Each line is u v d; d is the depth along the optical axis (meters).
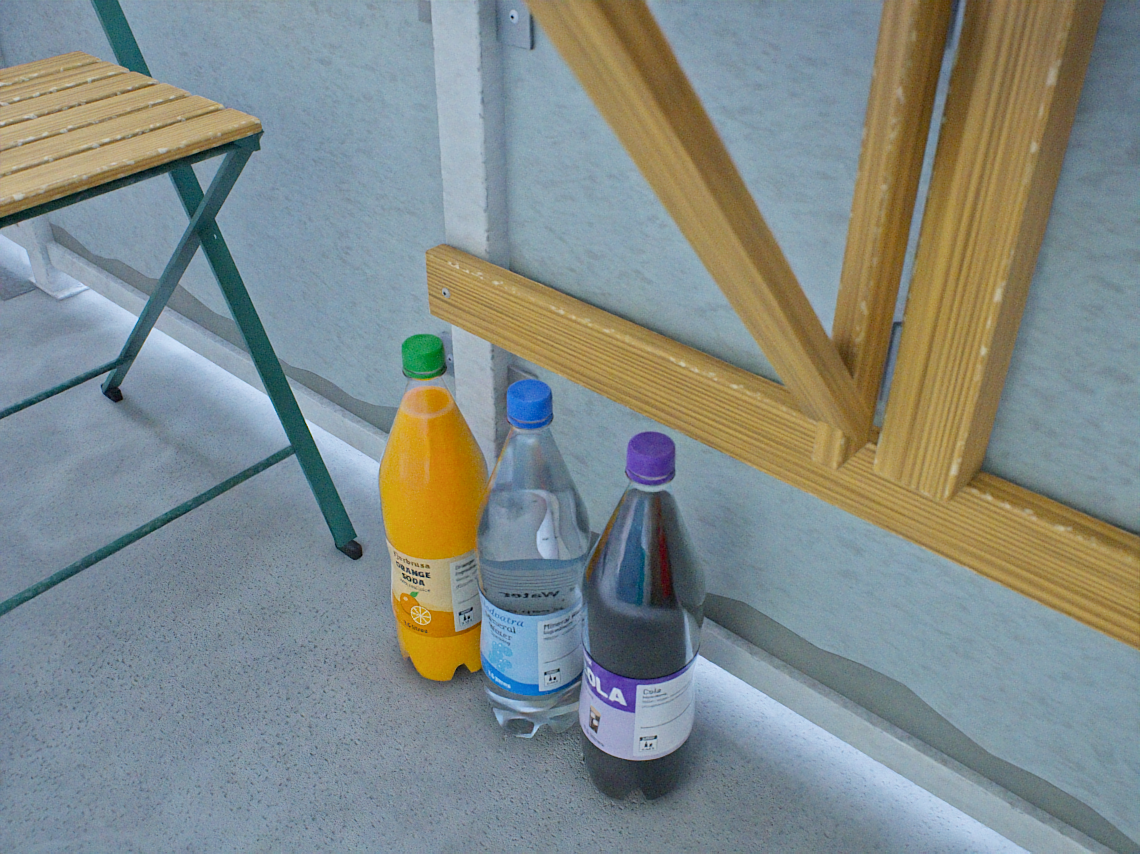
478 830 0.864
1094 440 0.638
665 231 0.786
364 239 1.035
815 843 0.855
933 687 0.805
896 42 0.496
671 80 0.353
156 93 0.915
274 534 1.151
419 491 0.861
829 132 0.665
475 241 0.895
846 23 0.627
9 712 0.956
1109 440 0.631
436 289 0.917
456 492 0.867
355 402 1.176
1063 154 0.549
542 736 0.939
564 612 0.854
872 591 0.804
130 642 1.025
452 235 0.911
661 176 0.407
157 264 1.350
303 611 1.059
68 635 1.031
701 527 0.898
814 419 0.626
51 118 0.867
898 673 0.823
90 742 0.930
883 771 0.910
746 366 0.791
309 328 1.174
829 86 0.652
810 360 0.523
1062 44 0.488
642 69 0.340
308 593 1.080
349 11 0.908
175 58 1.118
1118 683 0.698
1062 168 0.582
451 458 0.859
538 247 0.881
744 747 0.930
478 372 0.970
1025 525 0.640
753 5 0.662
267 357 1.067
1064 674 0.723
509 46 0.807
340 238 1.061
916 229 0.655
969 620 0.756
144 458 1.257
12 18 1.324
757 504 0.844
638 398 0.812
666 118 0.359
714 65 0.698
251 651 1.017
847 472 0.711
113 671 0.995
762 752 0.926
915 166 0.548
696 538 0.908
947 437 0.618
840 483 0.719
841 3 0.624
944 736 0.819
